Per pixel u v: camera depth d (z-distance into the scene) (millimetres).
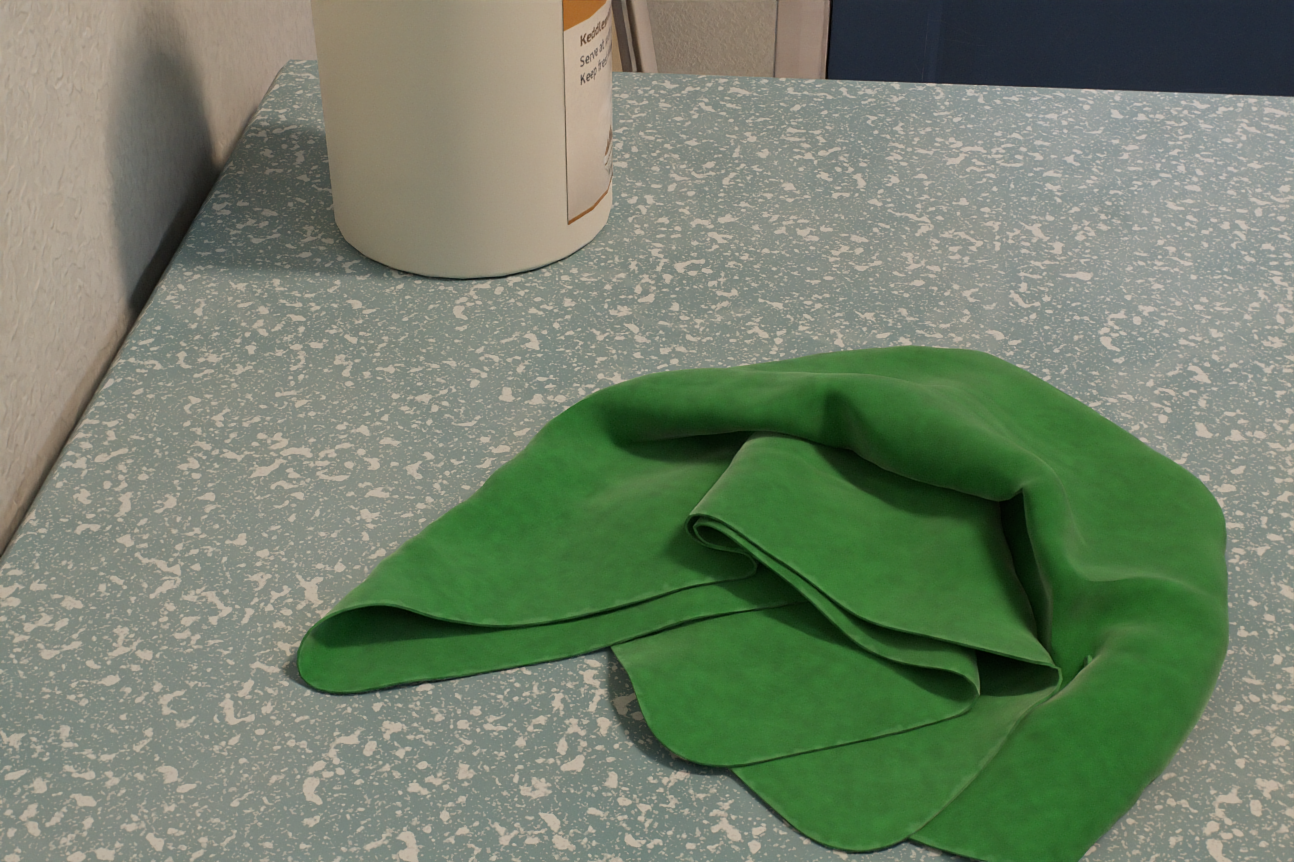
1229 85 2008
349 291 642
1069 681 475
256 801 451
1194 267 653
